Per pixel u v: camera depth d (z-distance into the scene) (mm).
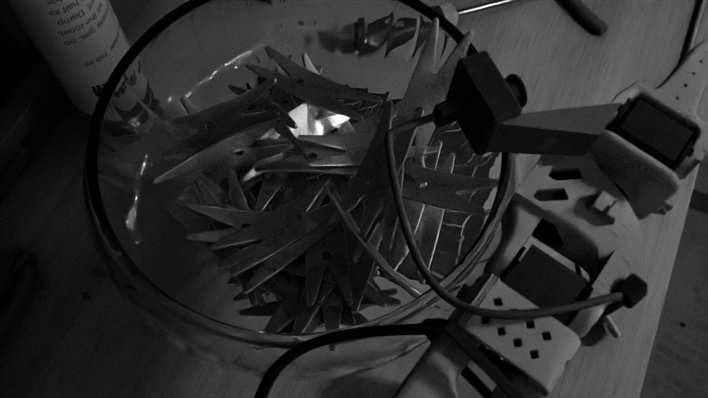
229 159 469
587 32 698
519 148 327
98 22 508
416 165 484
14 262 570
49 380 548
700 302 1407
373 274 450
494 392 296
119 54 549
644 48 690
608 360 558
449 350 299
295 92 486
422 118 315
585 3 714
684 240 1465
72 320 568
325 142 473
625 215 318
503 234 330
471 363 480
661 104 328
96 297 577
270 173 477
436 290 298
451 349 299
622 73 677
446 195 453
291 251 440
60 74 541
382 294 439
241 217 453
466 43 438
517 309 298
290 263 436
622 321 572
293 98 498
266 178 476
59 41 500
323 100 482
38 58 669
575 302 296
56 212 609
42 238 599
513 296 301
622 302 309
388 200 442
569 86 670
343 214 432
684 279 1428
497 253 315
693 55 345
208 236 435
